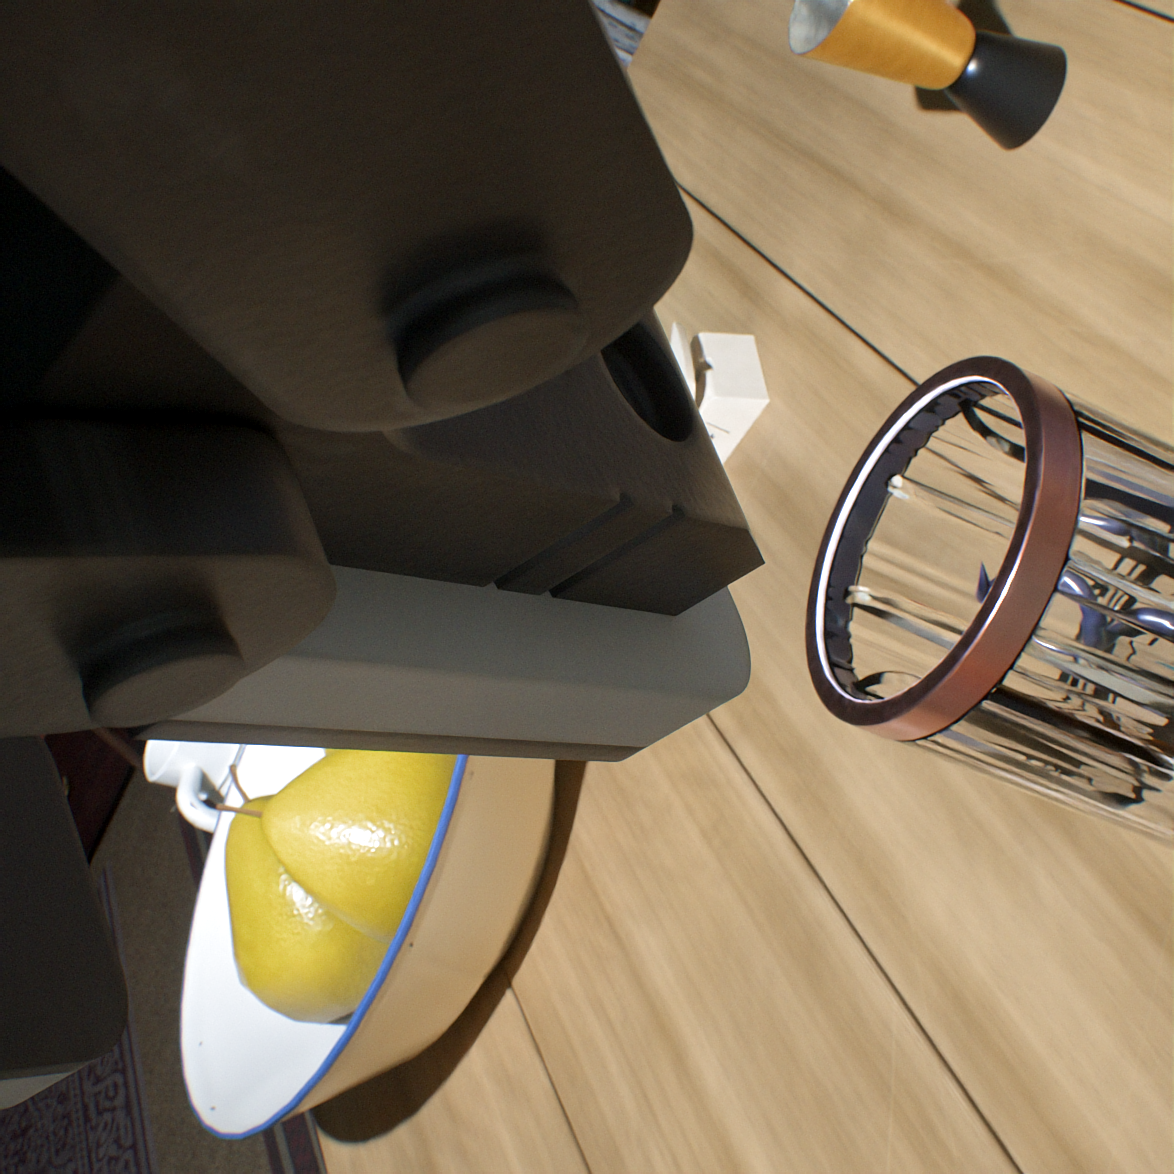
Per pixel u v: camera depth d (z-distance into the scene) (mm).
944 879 719
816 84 1002
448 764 924
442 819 868
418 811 909
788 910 791
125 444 73
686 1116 802
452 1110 963
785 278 965
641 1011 855
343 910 920
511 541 96
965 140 871
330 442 81
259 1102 983
